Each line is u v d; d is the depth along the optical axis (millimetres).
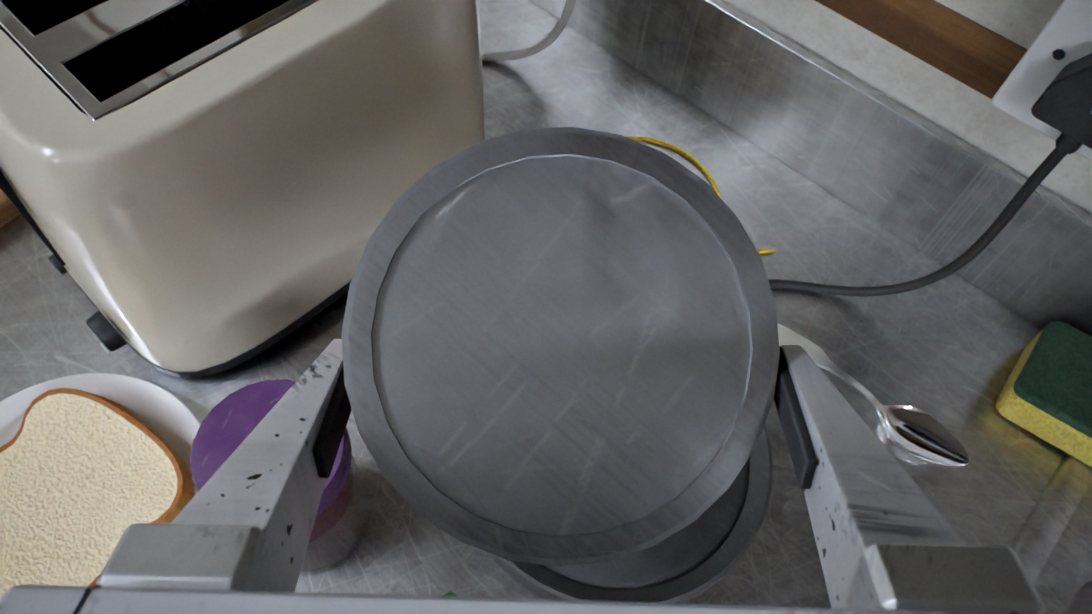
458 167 157
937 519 124
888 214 572
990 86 474
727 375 159
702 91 618
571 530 156
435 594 440
